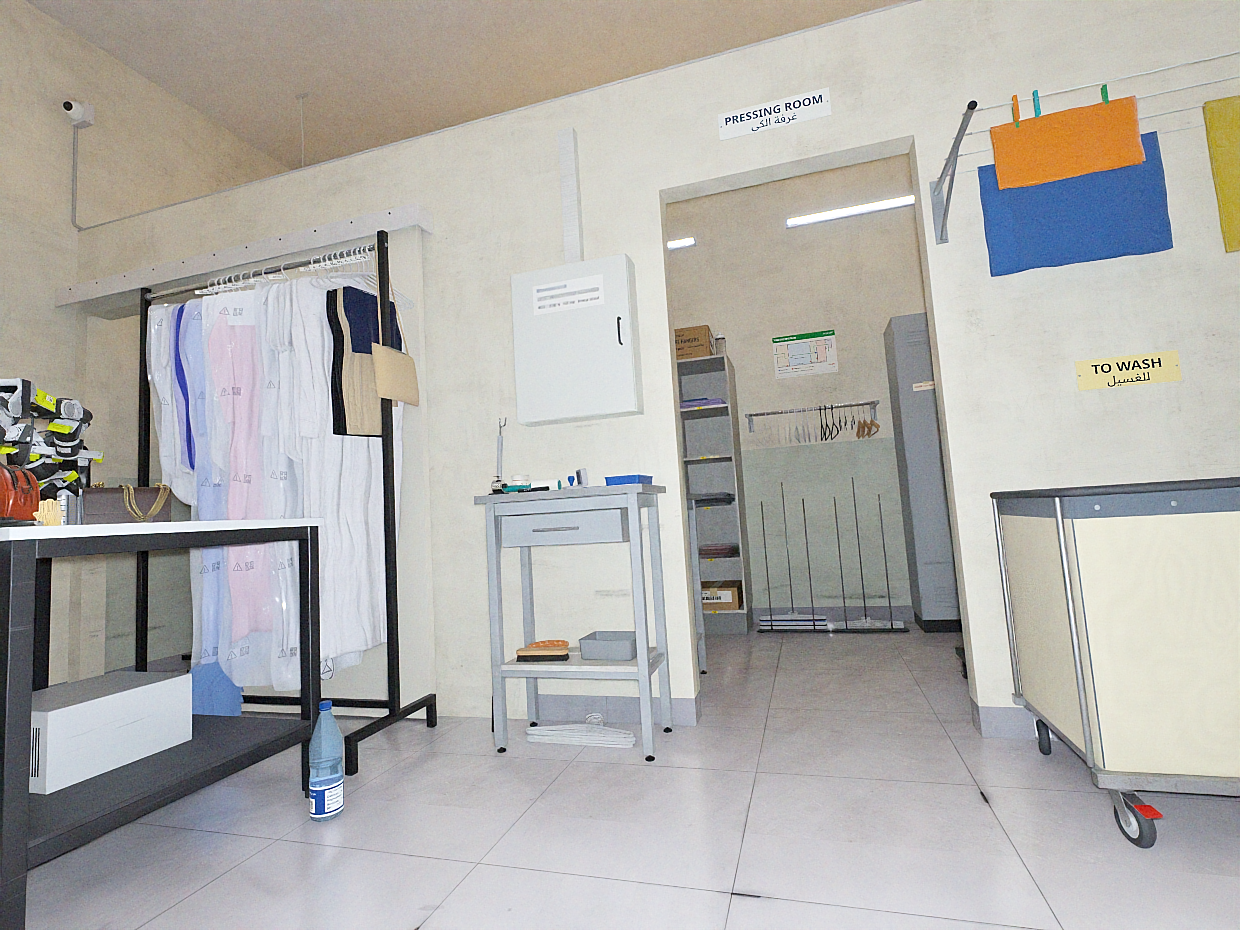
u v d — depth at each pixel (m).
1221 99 1.754
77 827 1.280
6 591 1.213
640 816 1.621
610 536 2.067
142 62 3.813
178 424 2.436
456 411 2.670
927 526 3.571
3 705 1.191
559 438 2.518
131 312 3.422
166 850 1.597
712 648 3.511
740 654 3.328
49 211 3.358
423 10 3.558
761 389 4.317
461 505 2.629
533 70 4.087
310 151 4.806
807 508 4.168
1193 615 1.354
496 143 2.710
